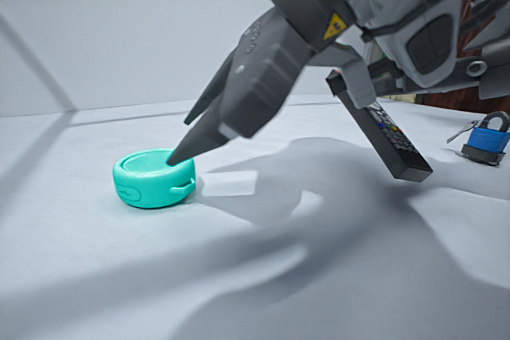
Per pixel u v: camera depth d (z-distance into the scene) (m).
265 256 0.186
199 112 0.242
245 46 0.170
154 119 0.626
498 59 0.196
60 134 0.507
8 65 0.664
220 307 0.144
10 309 0.136
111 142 0.446
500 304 0.143
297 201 0.260
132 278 0.162
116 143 0.440
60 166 0.341
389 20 0.121
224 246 0.196
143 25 0.777
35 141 0.459
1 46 0.644
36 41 0.670
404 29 0.123
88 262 0.173
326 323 0.134
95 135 0.494
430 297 0.147
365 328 0.130
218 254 0.187
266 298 0.151
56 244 0.189
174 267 0.173
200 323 0.134
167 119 0.624
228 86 0.138
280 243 0.199
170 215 0.233
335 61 0.160
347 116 0.705
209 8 0.847
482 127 0.374
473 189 0.289
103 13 0.714
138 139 0.462
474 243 0.195
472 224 0.221
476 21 0.126
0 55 0.650
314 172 0.329
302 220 0.229
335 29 0.137
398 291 0.153
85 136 0.488
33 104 0.723
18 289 0.149
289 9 0.131
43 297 0.144
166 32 0.818
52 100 0.742
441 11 0.118
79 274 0.162
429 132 0.569
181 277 0.165
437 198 0.267
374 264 0.176
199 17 0.845
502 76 0.197
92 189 0.277
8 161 0.358
